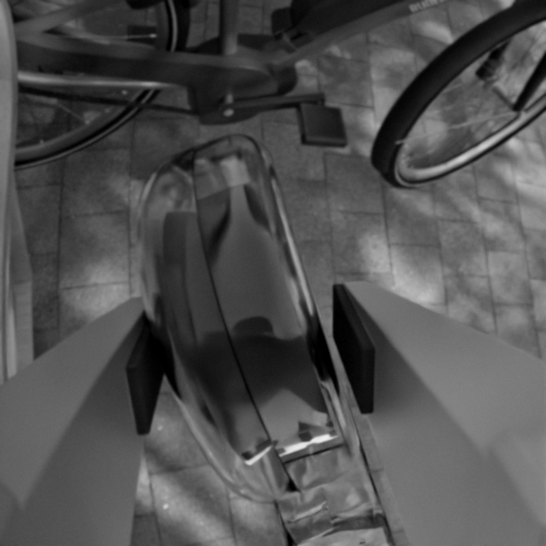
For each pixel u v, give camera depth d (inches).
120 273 41.57
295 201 50.79
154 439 43.61
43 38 23.33
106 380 2.44
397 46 57.26
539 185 69.88
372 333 3.30
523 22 33.88
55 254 38.00
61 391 2.13
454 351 2.78
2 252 11.59
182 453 45.00
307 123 35.98
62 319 38.77
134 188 41.74
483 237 64.16
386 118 40.54
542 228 69.82
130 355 2.97
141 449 3.13
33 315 37.21
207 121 37.60
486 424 2.03
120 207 41.15
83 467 2.00
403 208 57.82
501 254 65.63
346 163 53.88
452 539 2.20
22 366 33.35
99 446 2.25
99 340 2.79
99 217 40.09
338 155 53.33
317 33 31.95
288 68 35.42
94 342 2.76
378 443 3.42
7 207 11.80
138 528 42.63
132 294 42.29
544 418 2.11
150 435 43.41
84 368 2.39
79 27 36.55
